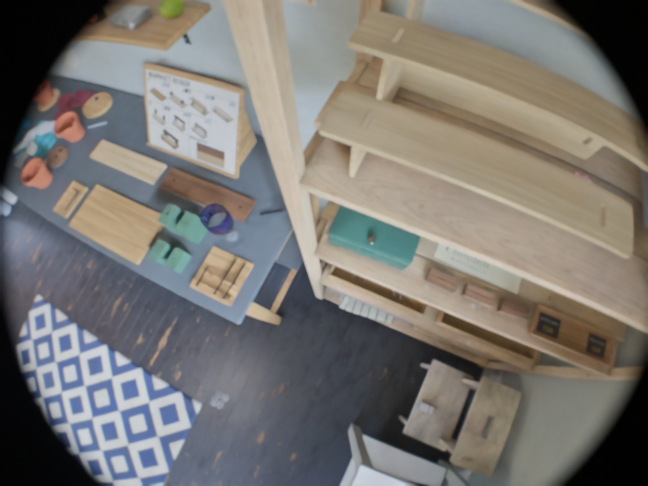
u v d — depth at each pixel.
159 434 1.525
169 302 1.790
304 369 1.666
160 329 1.733
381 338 1.724
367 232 0.821
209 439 1.530
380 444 1.404
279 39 0.265
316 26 0.655
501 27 0.489
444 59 0.368
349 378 1.650
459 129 0.426
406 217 0.475
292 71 0.819
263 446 1.524
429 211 0.478
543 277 0.441
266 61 0.276
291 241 1.662
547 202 0.386
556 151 0.524
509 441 1.180
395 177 0.500
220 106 0.951
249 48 0.268
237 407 1.592
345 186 0.494
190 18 0.664
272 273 1.856
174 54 0.931
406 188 0.493
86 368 1.635
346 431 1.554
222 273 0.969
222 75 0.949
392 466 1.367
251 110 1.072
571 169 0.511
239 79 0.937
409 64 0.372
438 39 0.383
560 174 0.402
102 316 1.753
